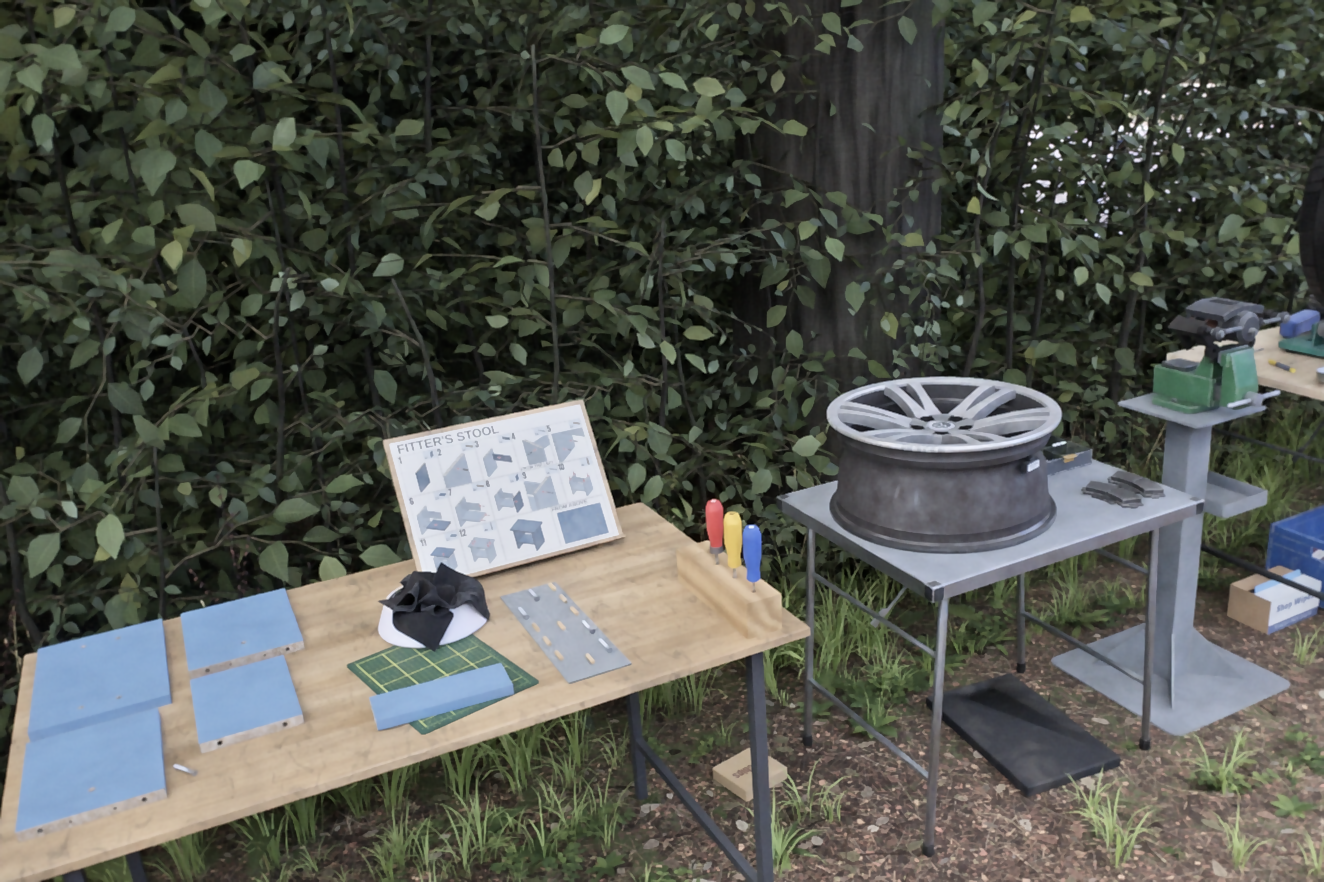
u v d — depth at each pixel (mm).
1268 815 2502
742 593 1953
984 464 2289
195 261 2567
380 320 2560
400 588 2101
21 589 2596
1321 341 3073
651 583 2173
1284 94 3963
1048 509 2468
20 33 2657
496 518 2277
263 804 1594
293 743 1729
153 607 2721
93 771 1660
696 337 3037
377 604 2172
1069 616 3386
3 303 3162
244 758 1699
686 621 2016
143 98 2498
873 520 2419
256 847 2543
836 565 3539
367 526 3057
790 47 3185
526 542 2284
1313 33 4693
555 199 6390
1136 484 2568
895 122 3243
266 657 1991
